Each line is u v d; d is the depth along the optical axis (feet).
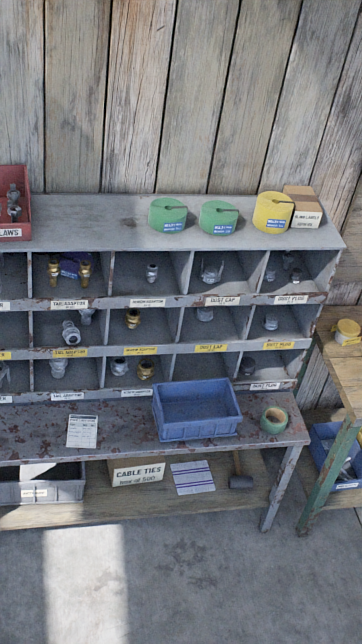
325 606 9.606
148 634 9.024
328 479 9.361
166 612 9.266
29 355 7.974
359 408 8.384
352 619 9.517
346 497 10.064
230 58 7.377
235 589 9.624
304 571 9.953
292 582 9.806
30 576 9.395
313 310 8.505
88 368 8.999
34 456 8.082
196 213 7.809
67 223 7.365
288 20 6.945
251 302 8.015
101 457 8.252
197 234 7.513
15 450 8.109
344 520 10.662
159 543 9.991
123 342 8.359
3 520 9.142
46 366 8.934
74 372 8.918
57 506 9.391
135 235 7.359
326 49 7.223
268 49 7.115
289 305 9.259
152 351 8.281
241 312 8.534
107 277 7.607
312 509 9.838
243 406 9.048
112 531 10.038
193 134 7.627
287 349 9.384
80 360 9.085
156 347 8.247
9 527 9.107
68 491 9.250
